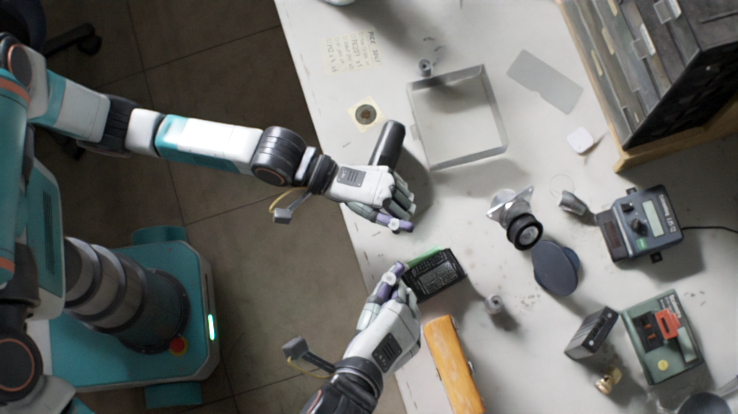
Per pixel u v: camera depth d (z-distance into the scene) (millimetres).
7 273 898
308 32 1597
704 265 1486
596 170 1527
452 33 1588
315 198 2305
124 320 1702
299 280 2262
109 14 2438
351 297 2249
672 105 1247
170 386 2080
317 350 2223
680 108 1280
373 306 1096
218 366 2221
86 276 1465
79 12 2443
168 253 2058
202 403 2203
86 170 2341
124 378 1999
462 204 1521
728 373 1446
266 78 2380
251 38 2406
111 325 1693
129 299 1655
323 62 1583
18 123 926
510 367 1461
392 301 1099
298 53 1589
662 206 1465
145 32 2421
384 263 1504
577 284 1411
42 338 2027
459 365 1357
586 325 1395
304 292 2255
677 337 1426
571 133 1535
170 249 2059
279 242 2284
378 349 1063
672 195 1514
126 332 1752
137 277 1718
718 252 1490
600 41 1396
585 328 1383
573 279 1407
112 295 1588
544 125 1547
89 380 2000
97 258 1504
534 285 1489
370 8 1603
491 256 1501
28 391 1032
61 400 1061
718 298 1473
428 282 1466
